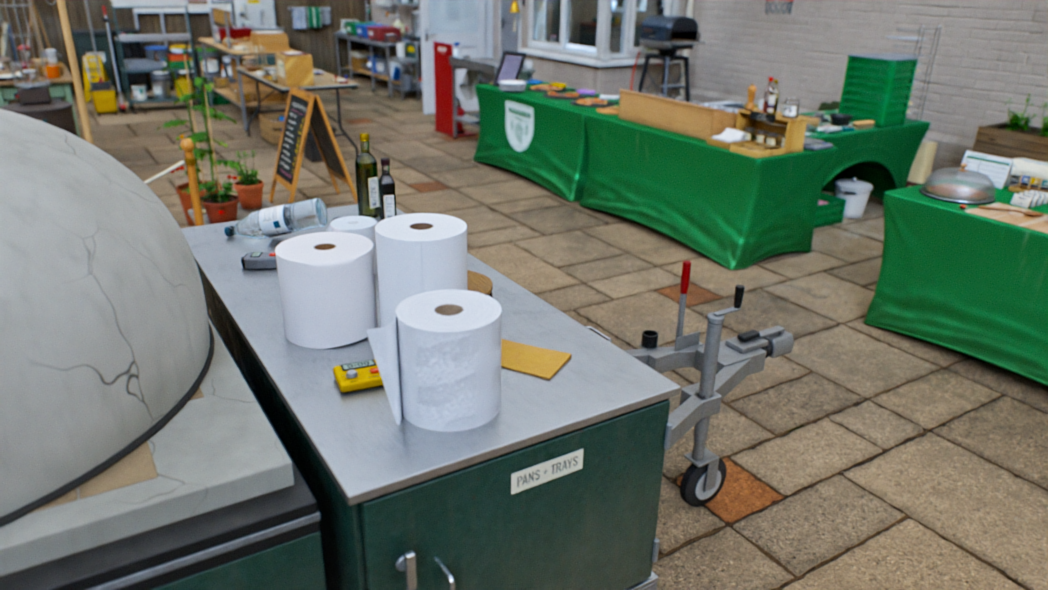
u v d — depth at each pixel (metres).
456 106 8.603
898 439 3.206
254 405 1.460
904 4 6.497
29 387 1.132
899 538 2.637
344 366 1.549
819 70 7.312
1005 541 2.635
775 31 7.654
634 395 1.519
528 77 7.950
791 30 7.492
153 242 1.426
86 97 10.545
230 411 1.438
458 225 1.680
